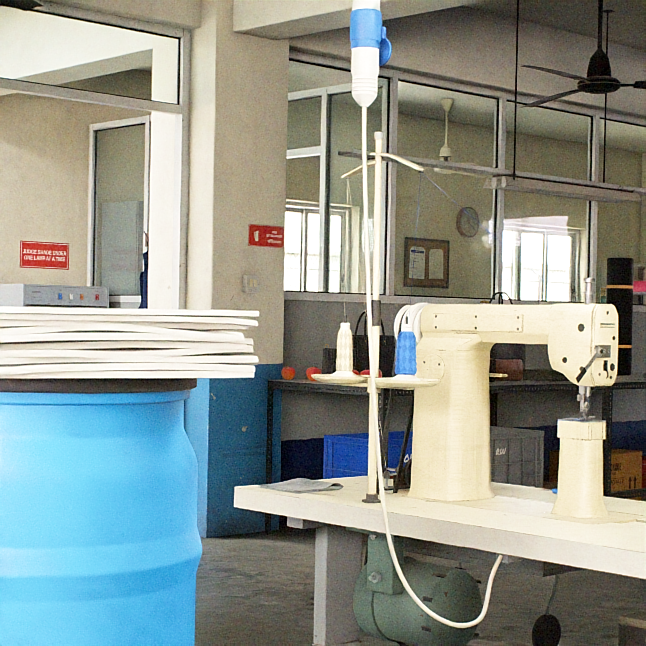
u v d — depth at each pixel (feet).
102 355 5.093
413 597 8.016
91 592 5.161
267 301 24.167
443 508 8.654
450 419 9.028
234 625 16.704
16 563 5.088
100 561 5.170
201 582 19.391
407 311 9.425
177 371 5.257
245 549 22.252
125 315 5.159
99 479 5.180
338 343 9.060
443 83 28.108
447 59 27.778
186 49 23.733
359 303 26.627
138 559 5.264
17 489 5.100
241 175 23.730
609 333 8.398
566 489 8.463
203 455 23.428
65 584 5.114
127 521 5.246
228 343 5.369
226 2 23.447
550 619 9.429
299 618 17.169
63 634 5.131
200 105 23.595
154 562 5.316
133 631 5.274
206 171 23.457
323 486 9.481
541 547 7.604
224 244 23.498
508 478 25.228
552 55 30.027
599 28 22.580
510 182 25.588
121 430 5.296
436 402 9.113
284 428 25.392
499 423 29.475
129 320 5.160
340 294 26.258
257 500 9.352
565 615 17.681
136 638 5.284
